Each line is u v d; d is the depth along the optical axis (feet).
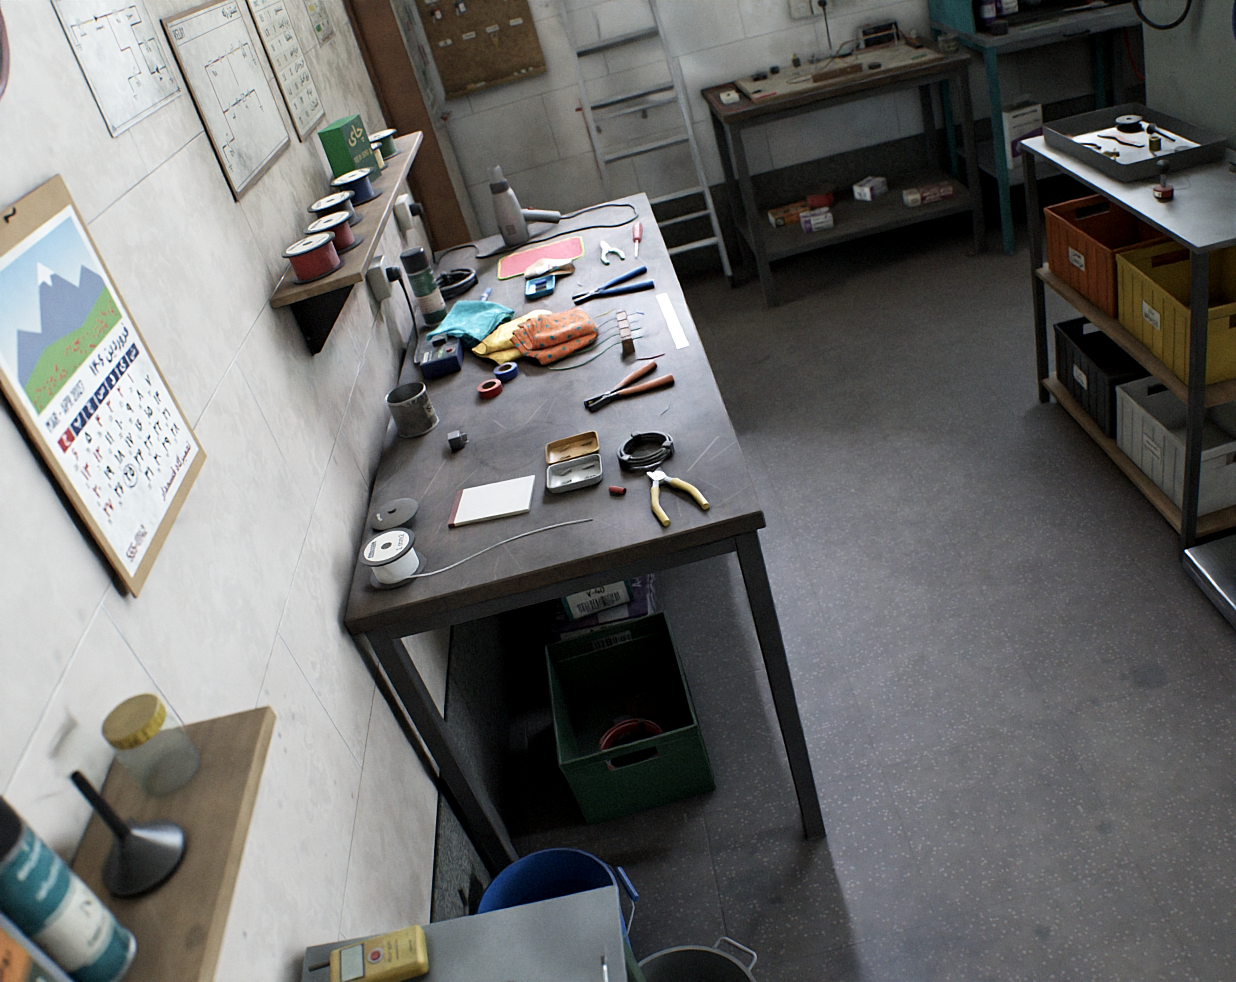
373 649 5.522
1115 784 6.434
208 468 4.319
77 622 3.075
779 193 14.852
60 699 2.878
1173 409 8.811
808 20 13.577
